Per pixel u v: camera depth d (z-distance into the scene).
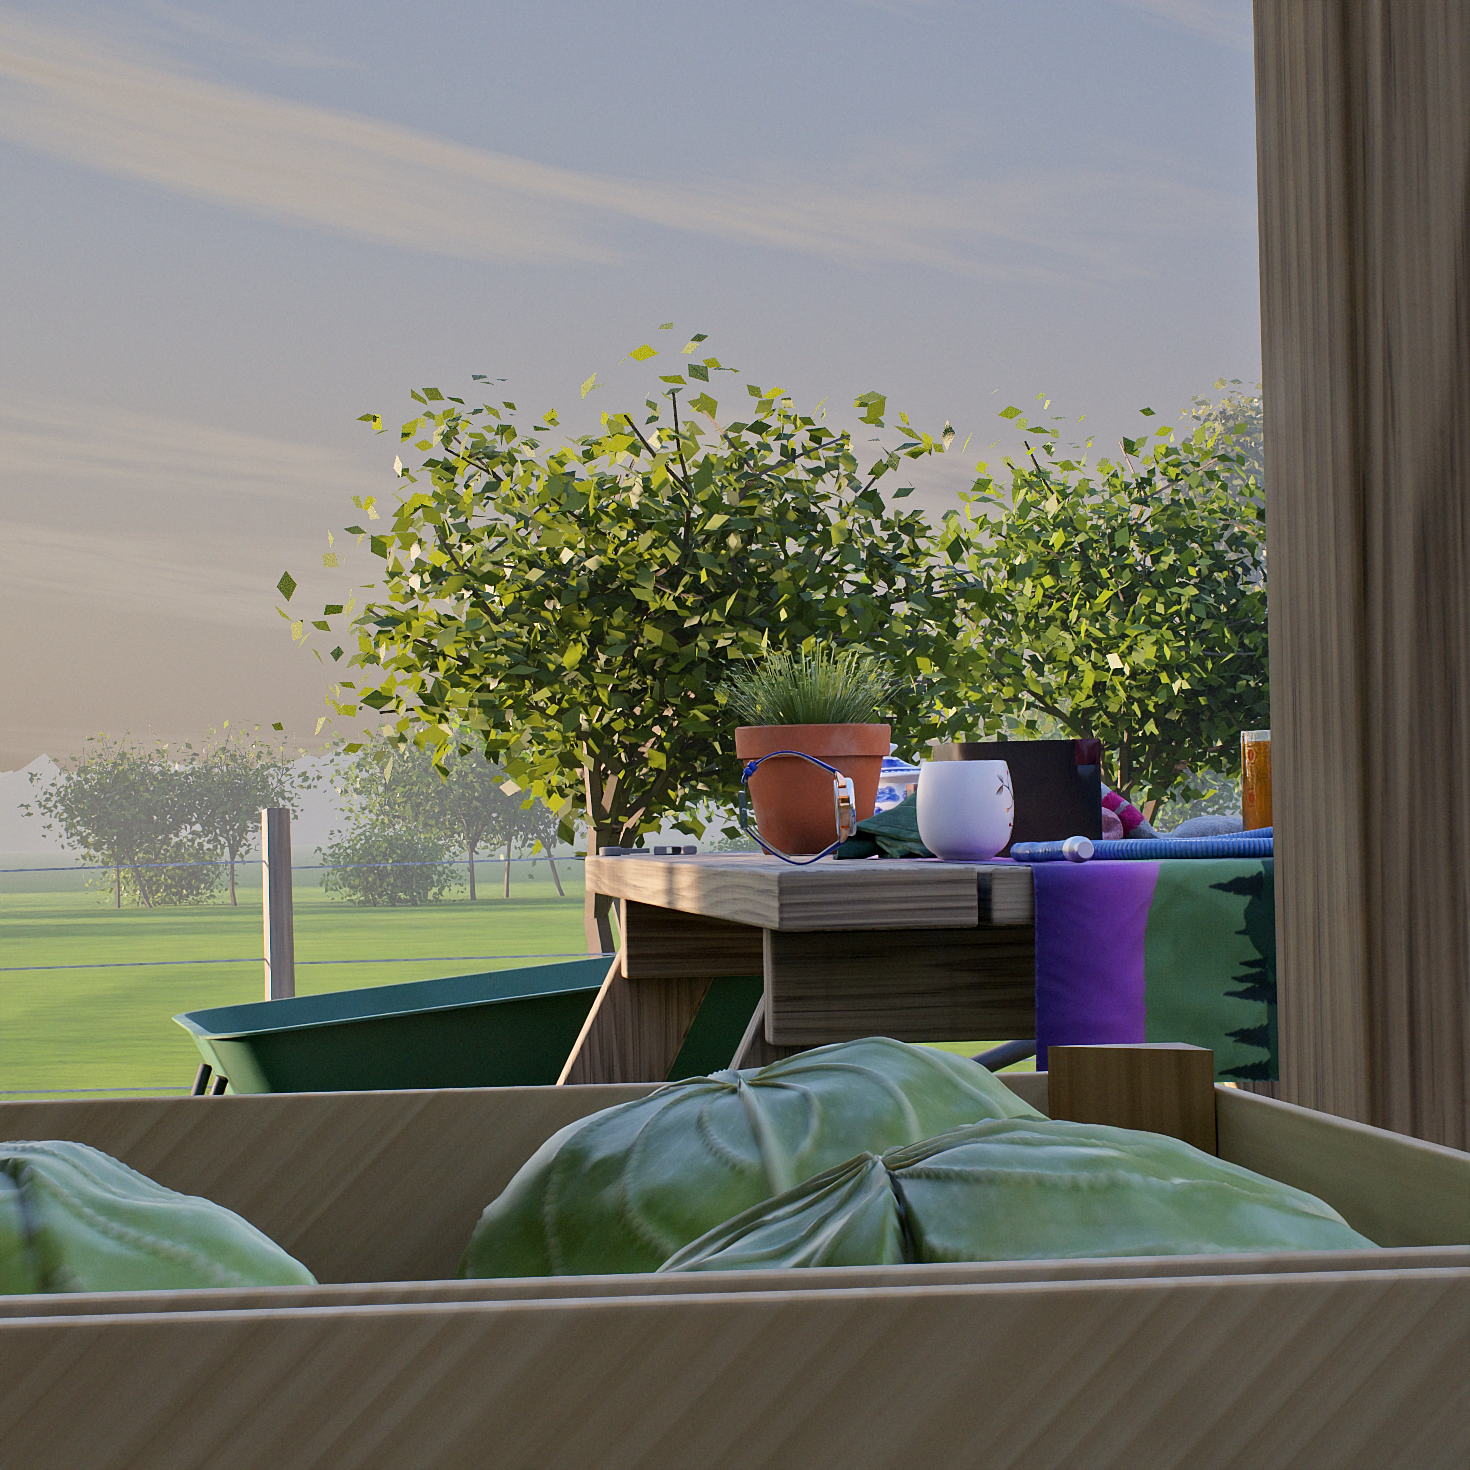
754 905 2.510
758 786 3.615
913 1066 0.703
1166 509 19.147
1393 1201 0.656
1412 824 0.880
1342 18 0.887
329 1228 0.791
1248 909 2.411
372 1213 0.792
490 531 14.259
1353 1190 0.682
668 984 3.812
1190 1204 0.527
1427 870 0.880
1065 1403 0.439
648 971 3.765
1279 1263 0.465
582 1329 0.433
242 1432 0.428
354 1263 0.792
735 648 13.783
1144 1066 0.795
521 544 14.135
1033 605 18.689
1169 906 2.405
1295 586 0.936
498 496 15.551
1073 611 18.846
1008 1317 0.439
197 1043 4.545
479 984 4.749
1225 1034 2.407
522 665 13.876
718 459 14.316
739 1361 0.435
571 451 13.631
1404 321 0.883
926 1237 0.521
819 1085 0.695
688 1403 0.434
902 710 15.550
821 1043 2.560
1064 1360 0.439
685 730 14.851
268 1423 0.428
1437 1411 0.444
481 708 14.176
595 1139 0.703
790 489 14.618
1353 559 0.885
